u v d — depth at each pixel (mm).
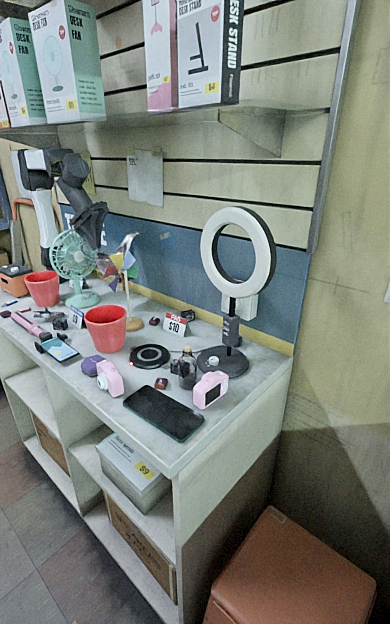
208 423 621
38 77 802
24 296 1167
